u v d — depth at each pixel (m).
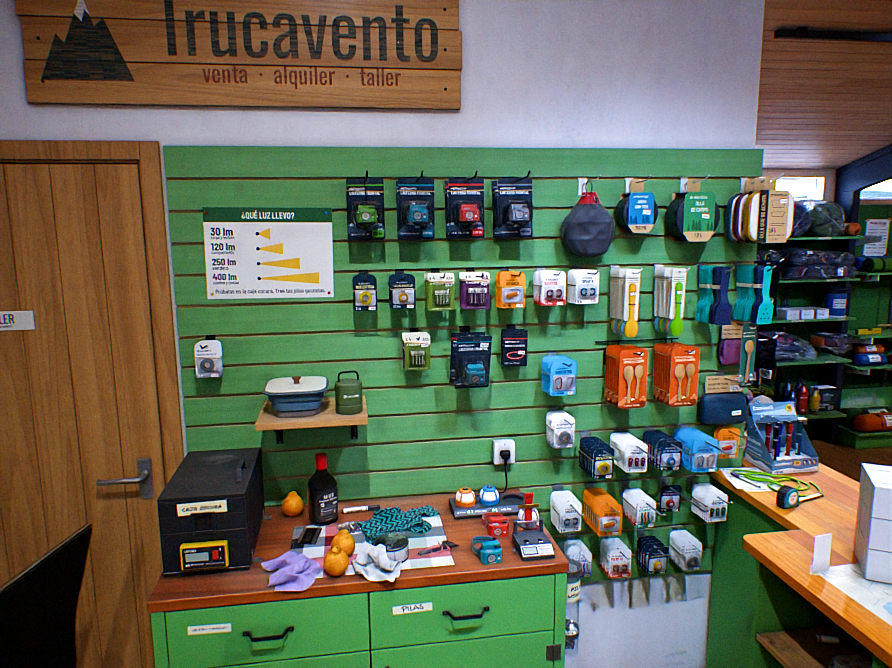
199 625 1.677
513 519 2.073
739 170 2.252
